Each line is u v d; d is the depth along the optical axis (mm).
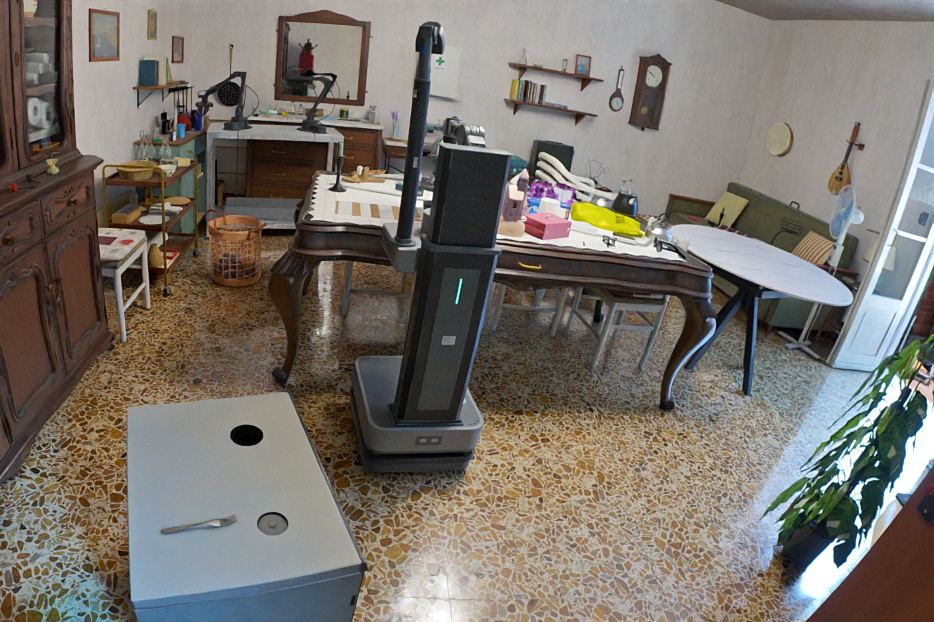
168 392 2336
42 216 1807
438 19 4341
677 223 4571
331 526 970
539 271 2085
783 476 1831
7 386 1653
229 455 1138
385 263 2153
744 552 1483
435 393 1783
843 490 1143
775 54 3807
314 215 2209
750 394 2447
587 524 1694
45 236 1848
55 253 1925
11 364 1689
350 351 2767
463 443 1854
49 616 1271
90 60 2775
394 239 1706
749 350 2463
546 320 3230
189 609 829
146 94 3747
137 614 802
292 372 2556
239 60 4677
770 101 3960
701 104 4298
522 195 2100
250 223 3534
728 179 4566
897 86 2434
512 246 2079
